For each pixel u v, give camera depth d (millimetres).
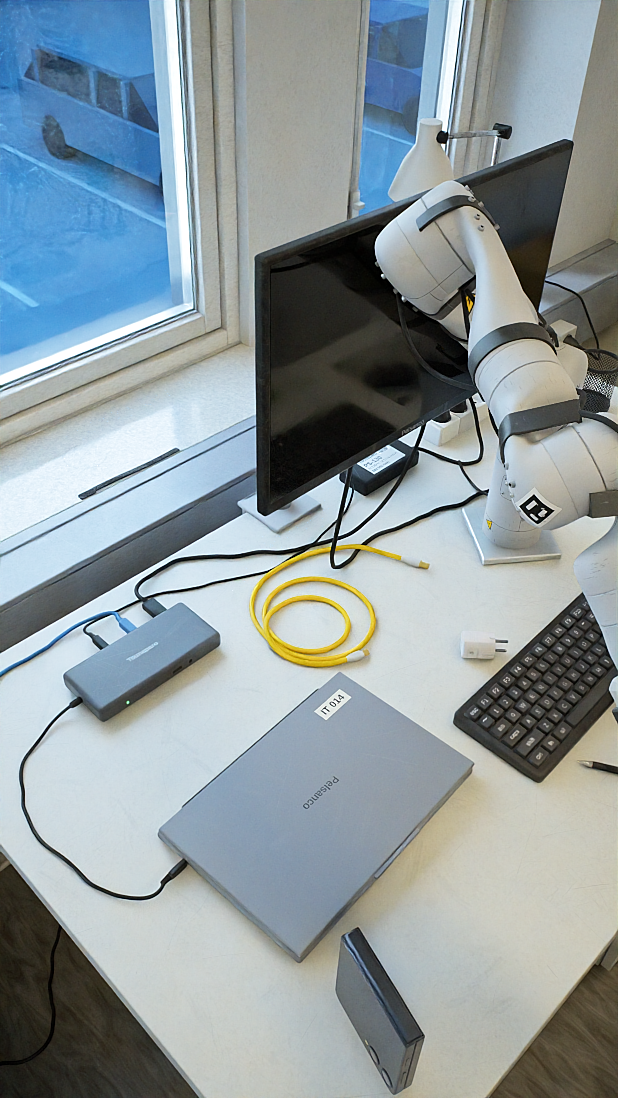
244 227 1726
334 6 1607
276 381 994
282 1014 920
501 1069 887
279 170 1704
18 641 1380
